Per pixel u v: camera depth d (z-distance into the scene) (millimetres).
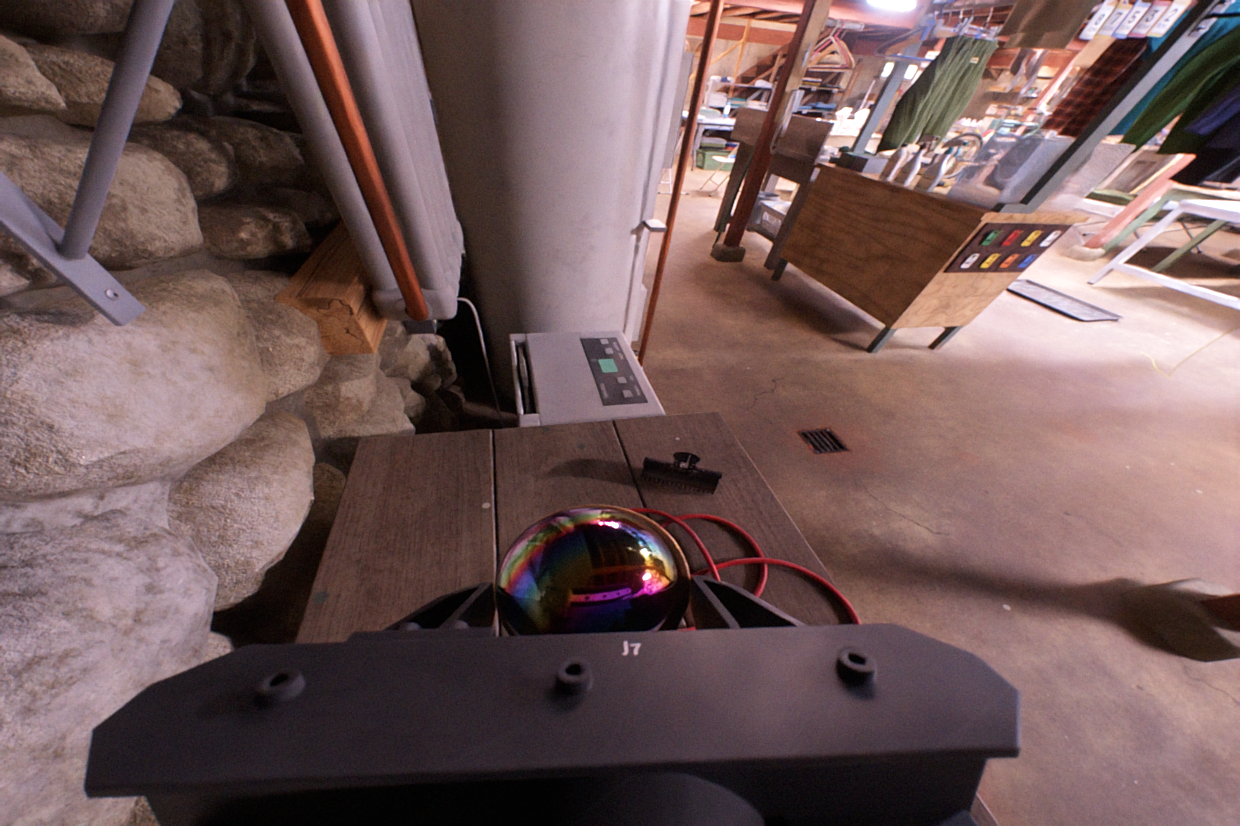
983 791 814
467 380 1732
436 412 1043
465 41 700
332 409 577
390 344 810
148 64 154
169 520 329
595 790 53
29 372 209
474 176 893
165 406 261
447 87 782
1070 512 1401
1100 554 1275
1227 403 2033
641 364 1419
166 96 307
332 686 55
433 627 112
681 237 3508
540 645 62
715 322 2315
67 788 184
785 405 1757
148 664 228
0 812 164
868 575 1162
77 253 200
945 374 2054
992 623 1080
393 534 404
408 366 922
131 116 165
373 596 357
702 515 442
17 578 205
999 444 1657
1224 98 2072
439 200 590
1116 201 3807
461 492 449
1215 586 1095
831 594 389
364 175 360
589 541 104
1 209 178
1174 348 2488
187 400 277
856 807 61
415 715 51
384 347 802
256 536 350
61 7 245
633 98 782
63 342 225
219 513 340
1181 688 989
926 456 1569
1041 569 1218
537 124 774
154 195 286
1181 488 1534
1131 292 3241
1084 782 836
